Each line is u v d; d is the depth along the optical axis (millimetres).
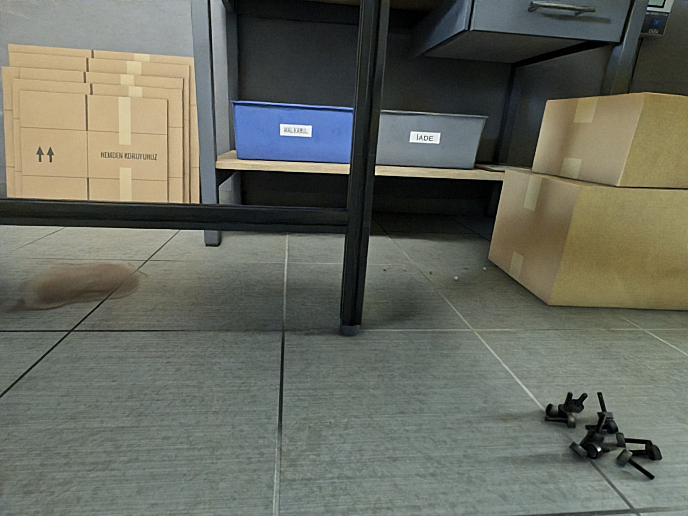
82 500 348
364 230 591
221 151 1532
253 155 1105
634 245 772
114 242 1069
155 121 1373
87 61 1363
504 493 378
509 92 1528
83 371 524
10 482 361
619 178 724
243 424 447
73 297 733
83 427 430
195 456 400
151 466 386
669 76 1607
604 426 461
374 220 1504
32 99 1325
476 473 399
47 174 1349
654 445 426
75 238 1085
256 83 1463
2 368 521
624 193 736
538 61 1328
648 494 385
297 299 778
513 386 542
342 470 393
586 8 922
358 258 614
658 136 707
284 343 618
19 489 355
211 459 398
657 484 397
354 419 464
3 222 535
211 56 936
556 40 1075
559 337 685
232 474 382
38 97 1326
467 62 1512
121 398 477
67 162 1352
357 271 621
